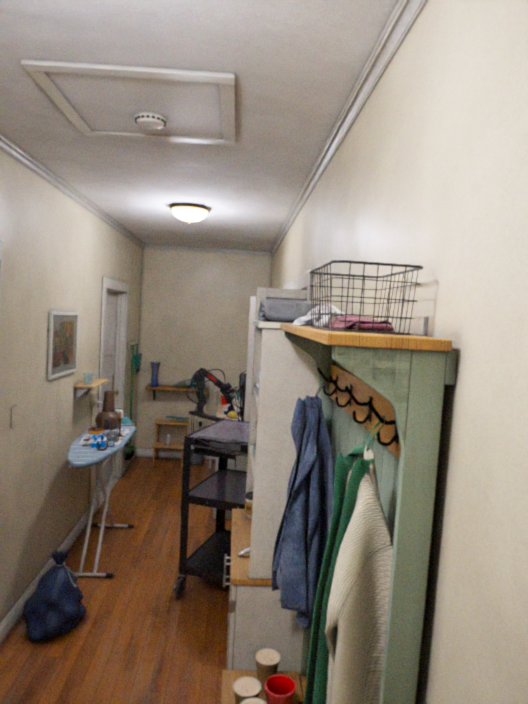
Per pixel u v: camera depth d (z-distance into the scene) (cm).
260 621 206.5
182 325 640.7
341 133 211.6
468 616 82.9
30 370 303.3
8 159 258.8
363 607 104.0
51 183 317.5
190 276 636.9
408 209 124.9
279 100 188.8
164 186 330.6
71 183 334.5
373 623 104.8
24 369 294.4
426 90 115.6
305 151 245.7
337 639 101.8
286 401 200.6
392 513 114.5
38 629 279.9
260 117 206.3
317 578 178.3
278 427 201.2
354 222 184.3
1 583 275.4
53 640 280.2
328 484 175.2
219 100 190.7
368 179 166.7
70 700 237.0
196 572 330.9
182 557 333.1
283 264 478.4
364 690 103.7
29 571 315.2
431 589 98.6
